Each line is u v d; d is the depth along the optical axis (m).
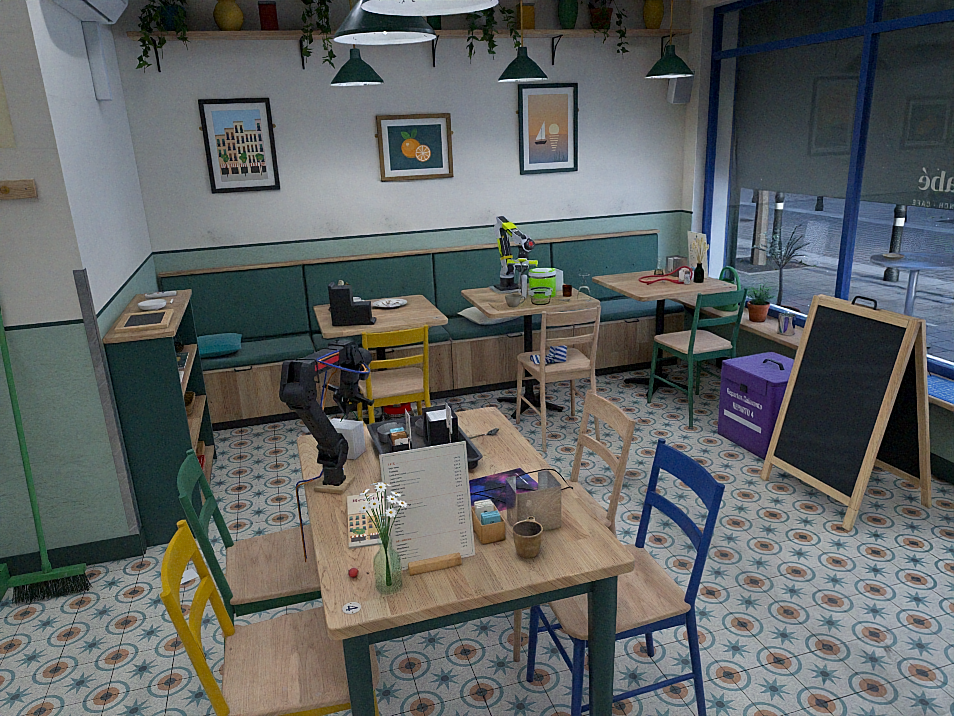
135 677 2.486
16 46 2.558
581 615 2.002
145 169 4.388
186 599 2.896
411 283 4.997
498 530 1.838
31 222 2.726
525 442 2.422
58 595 2.924
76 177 2.904
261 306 4.740
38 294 2.802
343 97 4.599
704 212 5.401
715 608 2.713
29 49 2.571
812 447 3.390
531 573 1.713
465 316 4.974
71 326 2.869
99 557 3.159
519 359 4.245
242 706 1.732
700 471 2.055
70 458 3.011
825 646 2.496
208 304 4.643
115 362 3.012
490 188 5.049
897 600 2.714
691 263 4.877
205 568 1.916
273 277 4.724
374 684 1.789
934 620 2.600
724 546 3.102
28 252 2.751
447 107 4.806
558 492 1.866
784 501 3.442
